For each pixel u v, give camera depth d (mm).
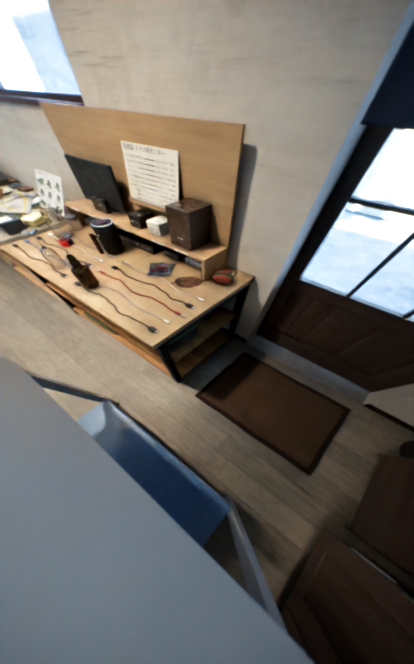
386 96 365
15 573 153
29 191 1587
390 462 1034
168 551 295
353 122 454
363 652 521
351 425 1233
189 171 721
